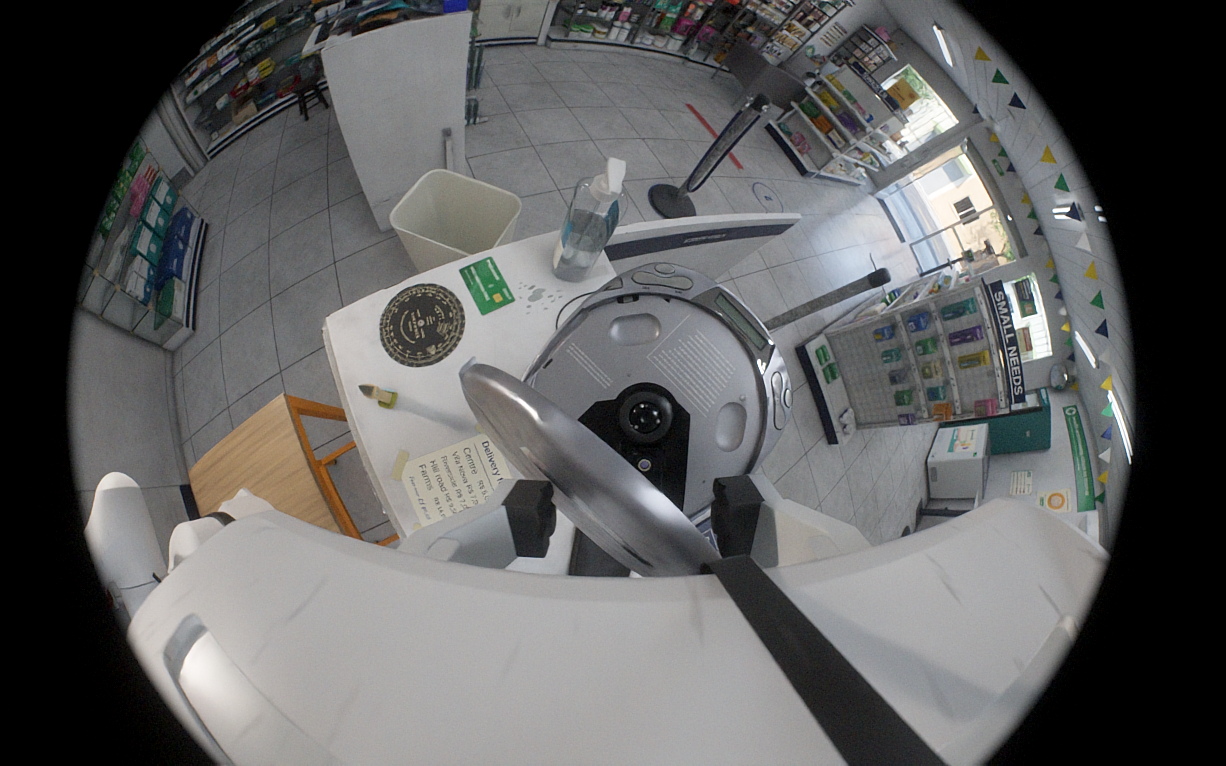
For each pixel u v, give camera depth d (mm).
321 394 1053
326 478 917
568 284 471
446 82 647
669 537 59
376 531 1057
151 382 477
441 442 387
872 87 1270
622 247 672
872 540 2038
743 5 1346
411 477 367
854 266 2462
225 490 318
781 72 1731
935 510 2261
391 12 286
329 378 1073
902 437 2387
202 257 771
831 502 1863
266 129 902
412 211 882
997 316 720
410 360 385
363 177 845
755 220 770
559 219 1501
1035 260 1306
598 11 1468
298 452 397
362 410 357
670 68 2179
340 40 284
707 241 819
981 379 910
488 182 1409
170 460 557
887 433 2259
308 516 386
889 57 1602
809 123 2010
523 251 456
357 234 1166
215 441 795
